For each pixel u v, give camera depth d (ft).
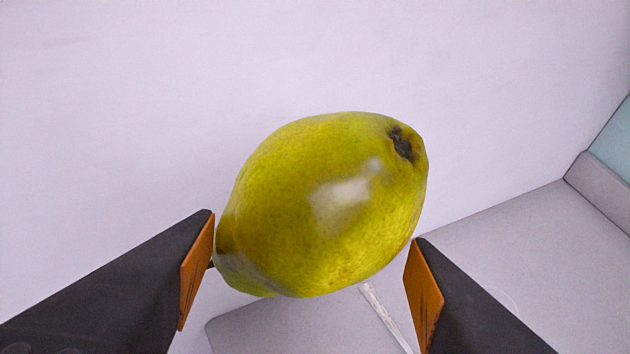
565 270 2.012
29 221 0.990
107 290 0.339
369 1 1.016
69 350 0.272
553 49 1.515
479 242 2.066
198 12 0.845
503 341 0.349
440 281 0.433
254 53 0.967
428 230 2.071
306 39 1.006
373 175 0.408
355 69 1.142
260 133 1.139
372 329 1.716
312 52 1.039
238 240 0.451
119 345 0.288
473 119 1.583
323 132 0.432
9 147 0.852
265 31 0.942
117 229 1.134
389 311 1.776
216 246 0.513
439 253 0.490
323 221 0.407
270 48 0.977
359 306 1.776
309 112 1.170
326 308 1.754
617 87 1.973
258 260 0.440
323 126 0.440
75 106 0.858
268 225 0.420
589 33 1.554
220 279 1.522
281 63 1.019
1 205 0.929
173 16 0.828
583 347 1.763
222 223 0.489
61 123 0.868
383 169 0.410
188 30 0.861
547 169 2.253
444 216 2.048
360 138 0.418
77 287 0.337
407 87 1.289
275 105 1.098
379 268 0.482
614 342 1.793
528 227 2.164
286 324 1.690
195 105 0.987
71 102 0.849
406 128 0.466
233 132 1.094
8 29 0.716
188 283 0.420
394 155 0.422
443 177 1.779
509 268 1.985
